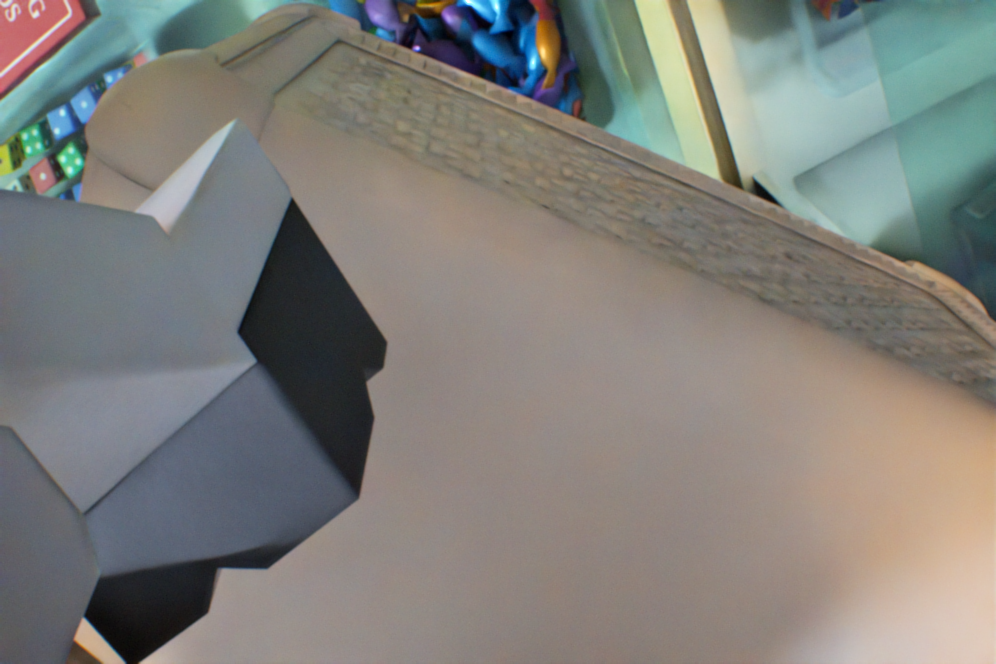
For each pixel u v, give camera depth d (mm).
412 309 91
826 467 95
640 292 95
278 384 51
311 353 56
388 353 92
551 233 95
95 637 98
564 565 97
